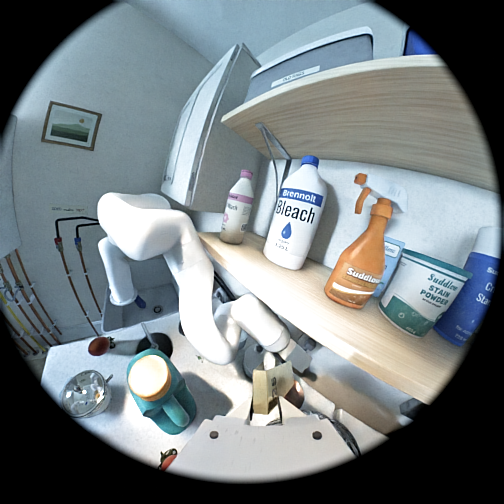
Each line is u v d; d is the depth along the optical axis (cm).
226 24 29.3
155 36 27.3
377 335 8.4
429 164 10.6
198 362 25.6
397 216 18.6
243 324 18.2
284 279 20.1
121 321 47.3
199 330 14.4
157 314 65.0
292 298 15.2
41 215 25.2
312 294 16.8
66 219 35.0
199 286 18.5
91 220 46.8
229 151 36.0
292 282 19.5
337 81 8.8
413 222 15.8
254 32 33.5
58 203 31.9
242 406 5.8
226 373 24.3
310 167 22.7
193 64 52.9
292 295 15.9
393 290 11.7
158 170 72.5
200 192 33.9
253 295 22.0
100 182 47.8
